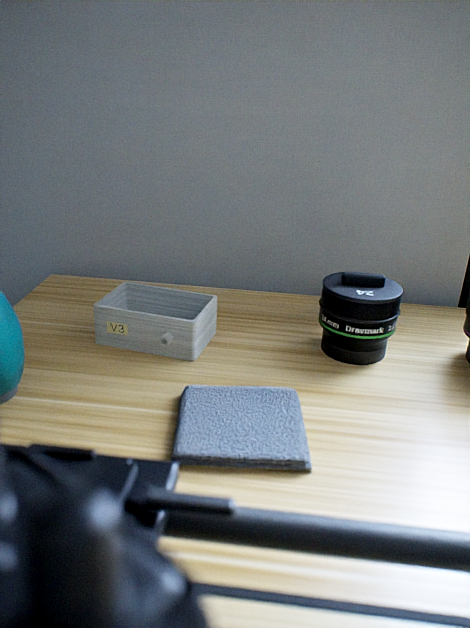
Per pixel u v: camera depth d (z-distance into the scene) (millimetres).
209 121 601
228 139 606
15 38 591
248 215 637
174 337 492
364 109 579
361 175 605
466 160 587
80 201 653
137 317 495
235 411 410
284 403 422
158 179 632
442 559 247
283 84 579
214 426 392
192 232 652
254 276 664
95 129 619
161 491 237
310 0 546
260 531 255
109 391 447
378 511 339
